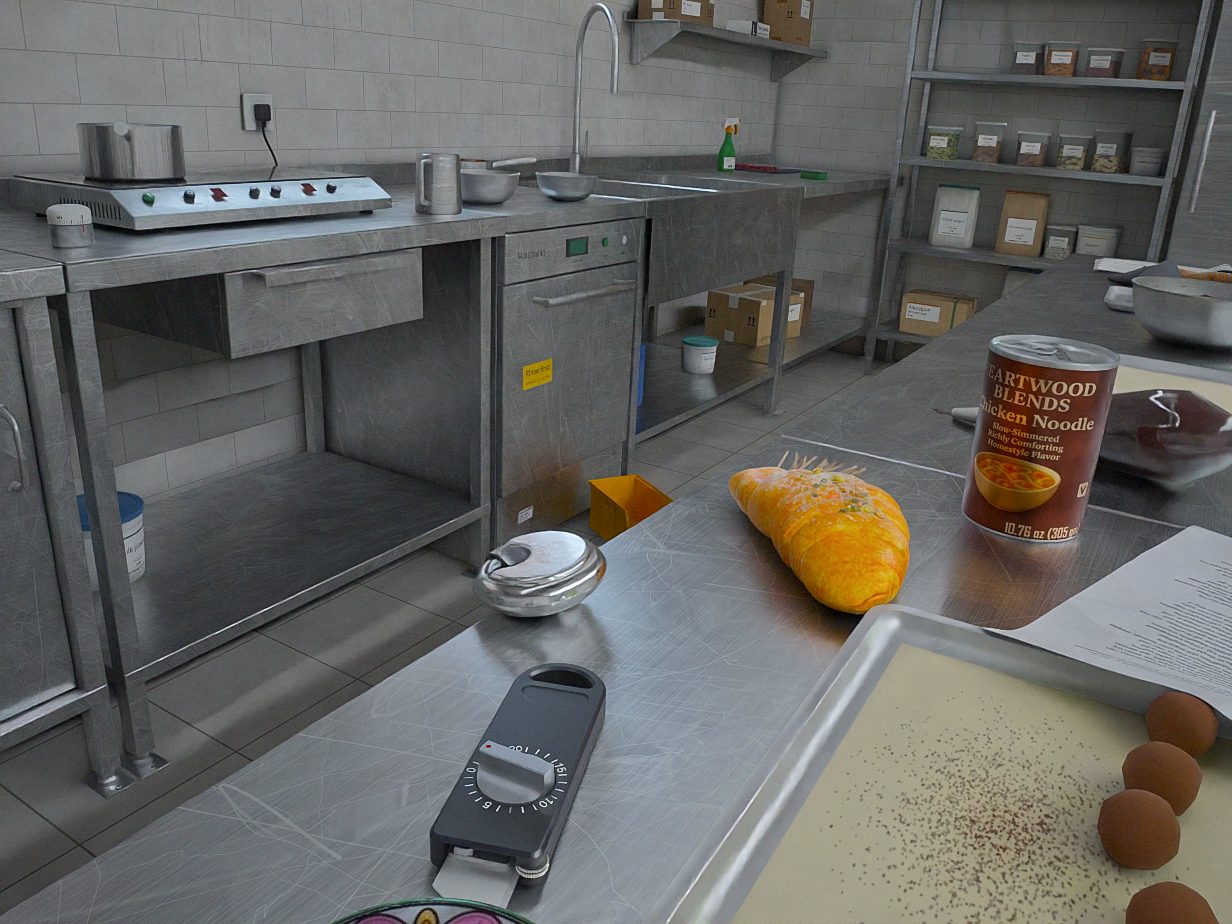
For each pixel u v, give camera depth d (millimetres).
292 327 1721
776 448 736
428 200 2076
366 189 2031
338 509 2308
